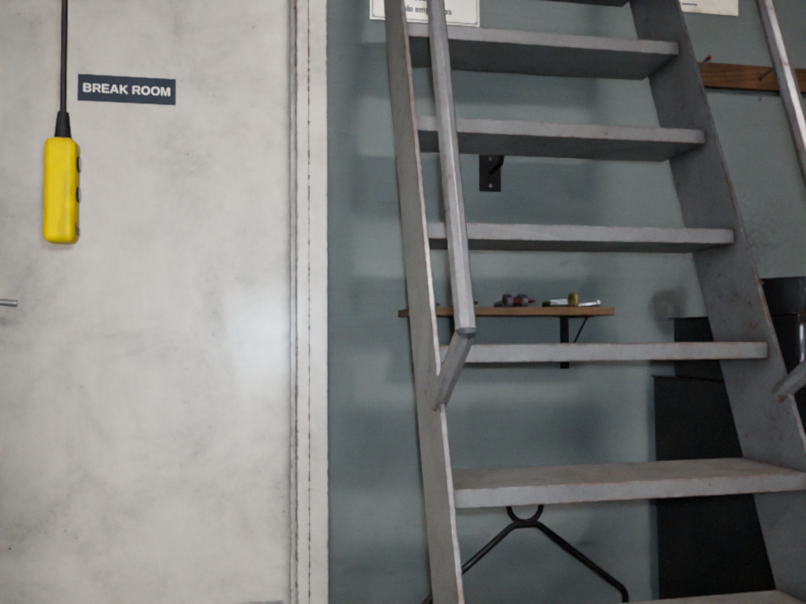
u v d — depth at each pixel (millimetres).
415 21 1995
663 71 1745
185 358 1917
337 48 1956
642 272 2094
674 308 2107
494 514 1980
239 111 1972
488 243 1443
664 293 2103
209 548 1907
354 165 1951
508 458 1995
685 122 1654
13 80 1868
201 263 1935
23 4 1881
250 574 1923
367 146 1960
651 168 2114
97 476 1864
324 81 1934
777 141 2195
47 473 1842
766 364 1389
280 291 1971
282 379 1961
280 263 1974
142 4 1936
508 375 2005
